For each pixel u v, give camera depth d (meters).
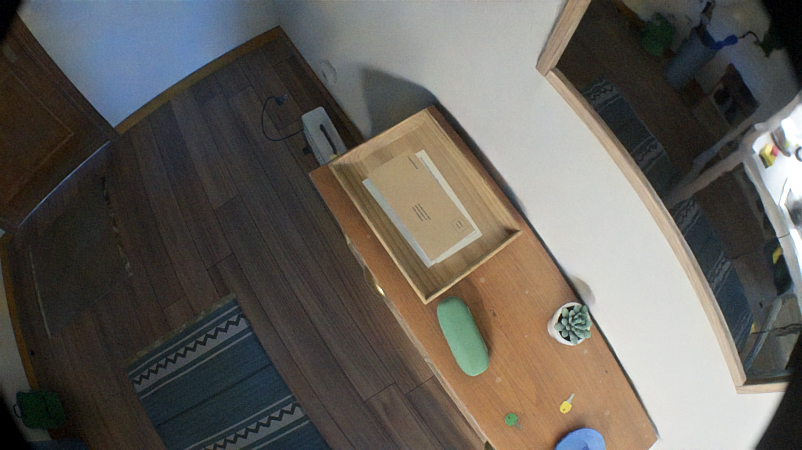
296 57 1.894
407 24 0.800
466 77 0.732
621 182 0.506
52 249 1.513
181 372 1.393
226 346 1.445
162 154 1.708
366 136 1.610
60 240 1.532
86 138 1.573
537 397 0.696
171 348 1.422
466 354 0.688
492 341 0.732
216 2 1.499
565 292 0.766
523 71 0.574
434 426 1.385
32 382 1.225
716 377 0.434
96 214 1.589
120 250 1.540
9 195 1.339
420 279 0.758
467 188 0.821
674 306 0.499
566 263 0.768
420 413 1.402
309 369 1.441
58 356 1.341
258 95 1.821
